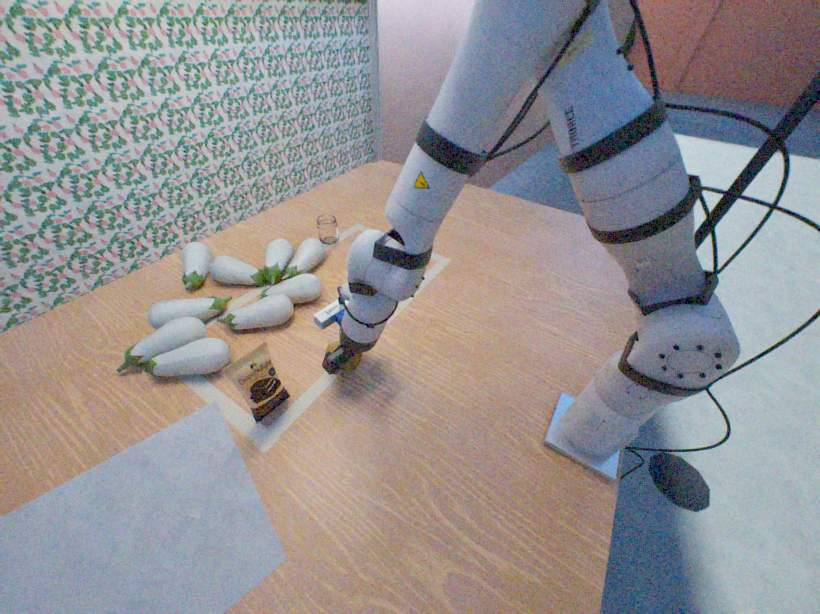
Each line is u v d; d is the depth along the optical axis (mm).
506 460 572
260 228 1116
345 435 596
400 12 1515
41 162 690
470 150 302
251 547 470
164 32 771
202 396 644
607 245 356
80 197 765
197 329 700
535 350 758
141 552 462
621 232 322
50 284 783
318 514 504
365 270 398
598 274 983
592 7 242
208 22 834
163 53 785
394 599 435
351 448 579
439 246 1069
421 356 734
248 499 515
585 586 451
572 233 1158
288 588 439
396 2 1472
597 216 331
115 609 419
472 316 834
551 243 1104
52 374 670
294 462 559
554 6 228
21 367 680
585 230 1176
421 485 538
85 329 761
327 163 1373
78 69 681
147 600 426
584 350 762
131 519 490
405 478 545
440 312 841
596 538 492
